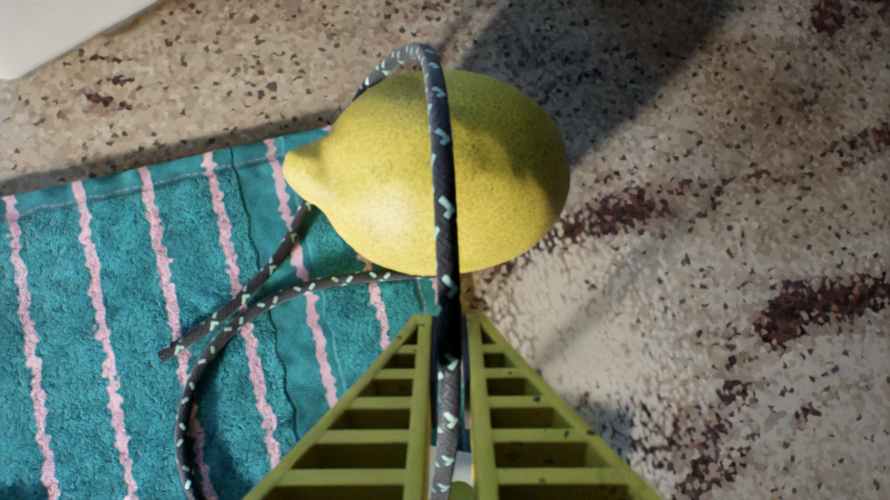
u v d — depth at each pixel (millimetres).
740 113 282
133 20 264
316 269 241
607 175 268
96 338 227
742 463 243
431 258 197
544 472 81
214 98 259
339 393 231
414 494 77
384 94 194
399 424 96
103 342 227
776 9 299
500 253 205
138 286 233
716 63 288
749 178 275
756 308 260
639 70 283
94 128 251
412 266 201
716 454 243
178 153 252
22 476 213
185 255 238
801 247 269
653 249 262
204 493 218
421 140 182
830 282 266
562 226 260
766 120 283
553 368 245
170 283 234
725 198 271
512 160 189
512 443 87
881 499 245
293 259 241
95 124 251
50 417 219
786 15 299
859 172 281
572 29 285
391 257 198
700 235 265
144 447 219
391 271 239
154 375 226
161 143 252
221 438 223
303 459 85
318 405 229
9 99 250
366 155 186
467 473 221
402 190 183
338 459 89
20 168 244
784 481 243
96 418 220
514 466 89
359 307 239
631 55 284
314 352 233
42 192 238
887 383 257
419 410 94
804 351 257
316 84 265
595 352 248
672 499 237
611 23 288
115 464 217
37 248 233
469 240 193
